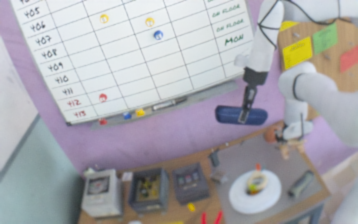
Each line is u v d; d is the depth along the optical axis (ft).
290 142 2.356
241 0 2.993
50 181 2.794
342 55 3.054
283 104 3.278
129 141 3.412
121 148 3.440
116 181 2.895
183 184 2.689
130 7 3.035
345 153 3.521
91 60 3.156
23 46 3.204
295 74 1.875
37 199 2.333
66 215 2.627
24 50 3.214
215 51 3.103
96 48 3.128
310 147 3.447
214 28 3.055
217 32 3.063
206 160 3.140
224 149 3.222
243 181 2.319
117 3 3.031
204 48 3.099
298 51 3.047
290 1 2.247
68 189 3.060
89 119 3.309
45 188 2.608
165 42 3.095
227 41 3.079
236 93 3.248
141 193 2.585
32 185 2.416
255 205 1.911
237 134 3.369
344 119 0.950
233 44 3.084
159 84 3.189
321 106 1.262
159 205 2.388
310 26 3.009
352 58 3.058
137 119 3.052
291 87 1.787
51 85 3.236
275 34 2.308
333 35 3.002
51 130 3.426
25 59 3.235
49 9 3.062
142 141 3.406
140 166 3.447
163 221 2.267
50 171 2.924
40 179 2.628
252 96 2.253
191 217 2.216
